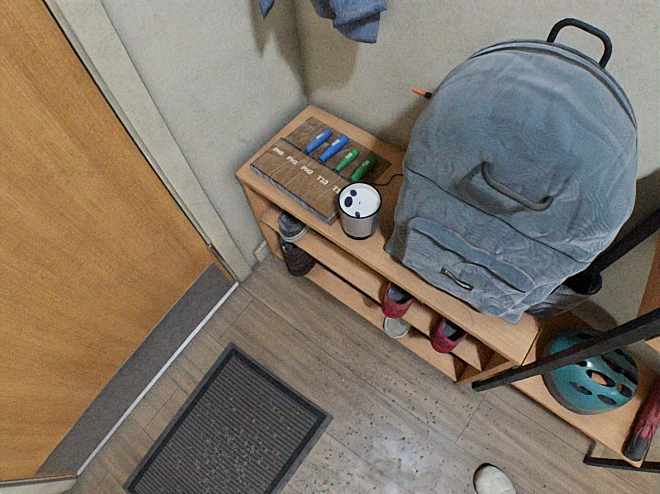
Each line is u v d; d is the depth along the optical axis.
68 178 0.509
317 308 1.168
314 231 1.098
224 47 0.624
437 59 0.602
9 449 0.642
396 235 0.656
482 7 0.470
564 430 0.962
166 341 1.024
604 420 0.734
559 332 0.768
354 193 0.694
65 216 0.540
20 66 0.355
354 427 1.009
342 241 0.749
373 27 0.526
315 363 1.093
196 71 0.607
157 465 0.958
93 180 0.554
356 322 1.145
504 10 0.452
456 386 1.046
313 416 1.021
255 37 0.669
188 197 0.769
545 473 0.912
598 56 0.411
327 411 1.032
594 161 0.312
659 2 0.307
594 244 0.383
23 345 0.576
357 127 0.882
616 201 0.332
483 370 0.811
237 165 0.872
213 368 1.089
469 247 0.508
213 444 0.988
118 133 0.547
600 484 0.878
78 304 0.661
